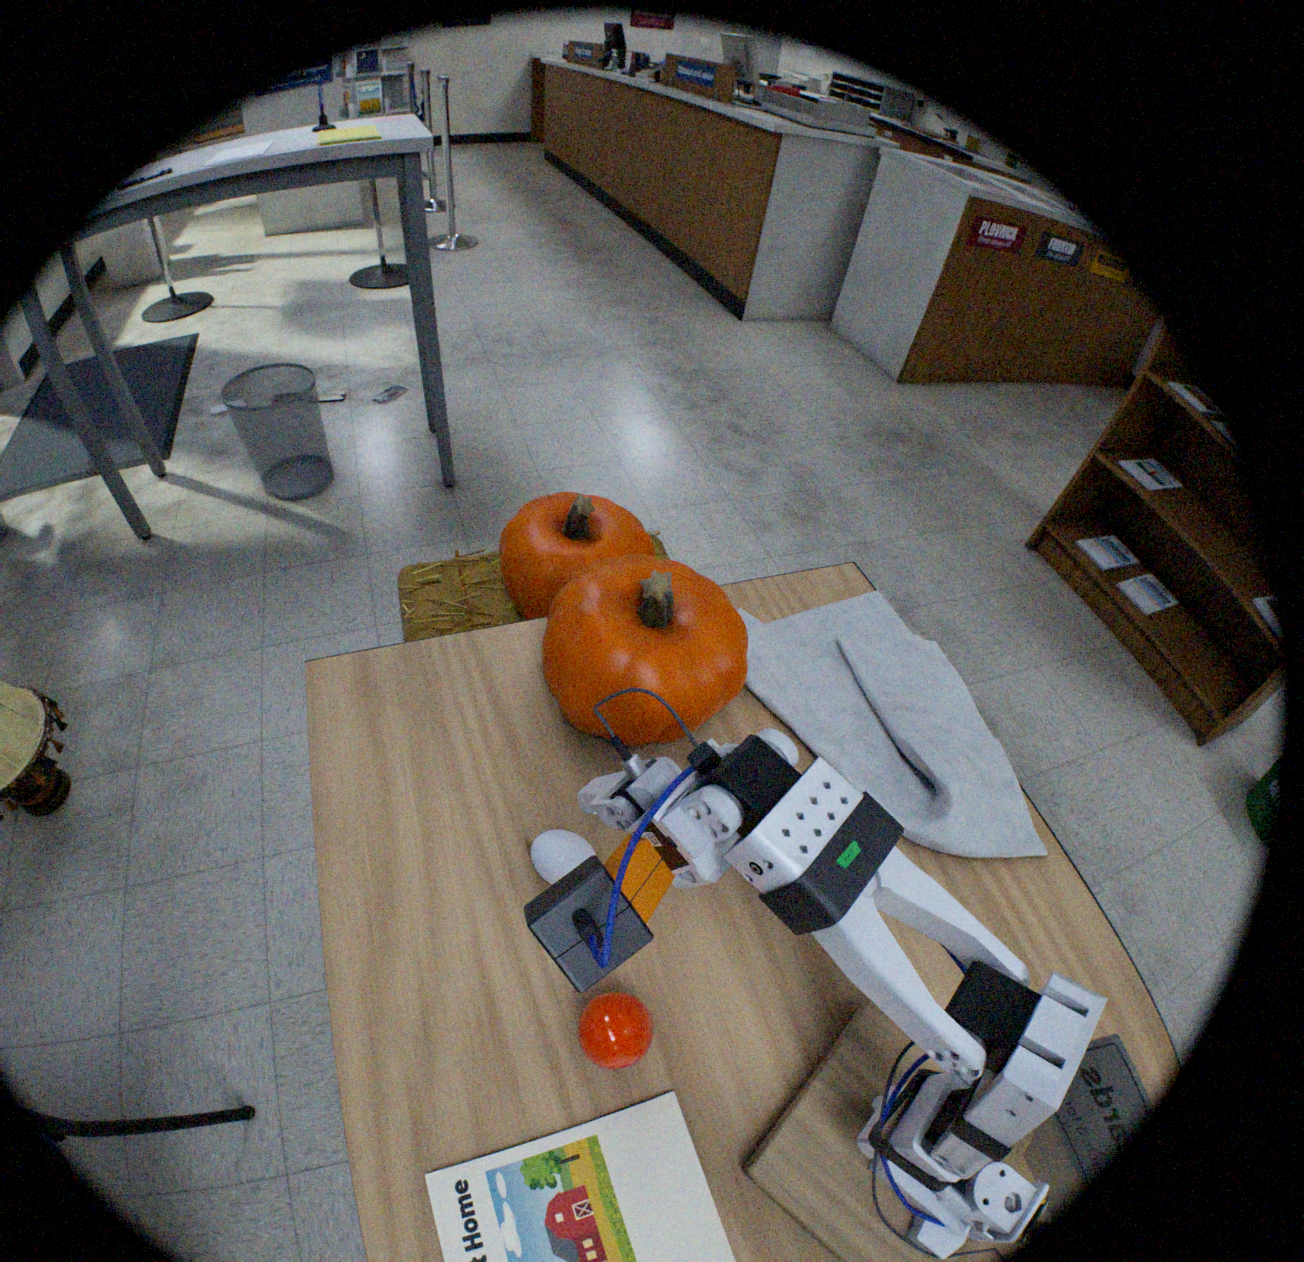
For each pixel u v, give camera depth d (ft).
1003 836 1.748
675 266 11.353
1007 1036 0.681
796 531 6.534
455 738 1.874
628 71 11.176
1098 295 8.295
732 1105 1.336
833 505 6.865
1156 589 5.827
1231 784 4.905
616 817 1.084
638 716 1.625
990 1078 0.723
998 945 0.759
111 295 10.139
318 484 6.430
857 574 2.430
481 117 18.009
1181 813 4.700
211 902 3.901
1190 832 4.590
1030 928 1.606
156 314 9.270
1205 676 5.170
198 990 3.570
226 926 3.819
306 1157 3.100
